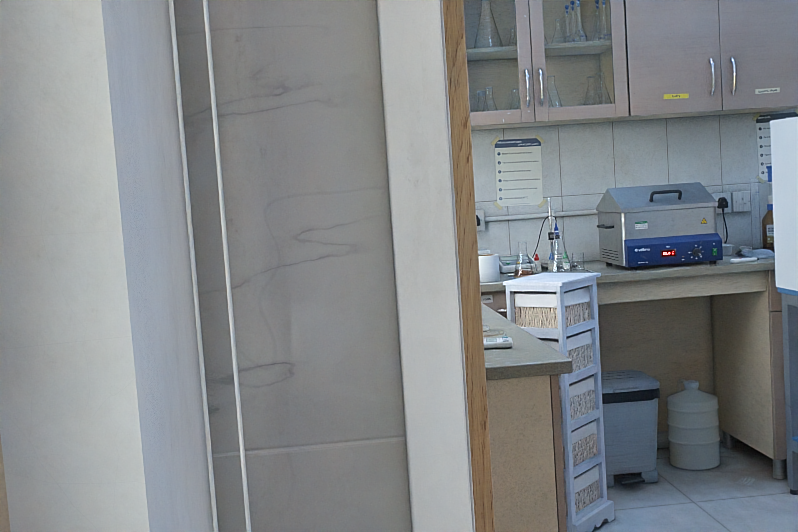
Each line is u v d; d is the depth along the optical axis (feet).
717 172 14.723
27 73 1.722
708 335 14.780
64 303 1.759
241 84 2.721
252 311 2.774
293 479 2.823
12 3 1.711
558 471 7.071
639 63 13.406
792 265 11.972
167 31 2.606
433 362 2.795
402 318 2.777
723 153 14.708
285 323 2.785
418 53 2.722
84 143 1.741
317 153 2.756
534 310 11.443
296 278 2.778
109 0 1.804
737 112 14.343
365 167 2.772
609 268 13.268
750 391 13.620
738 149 14.726
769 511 11.985
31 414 1.769
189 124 2.716
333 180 2.767
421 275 2.772
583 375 11.561
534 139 14.413
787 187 11.949
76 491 1.788
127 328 1.773
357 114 2.758
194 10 2.694
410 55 2.721
